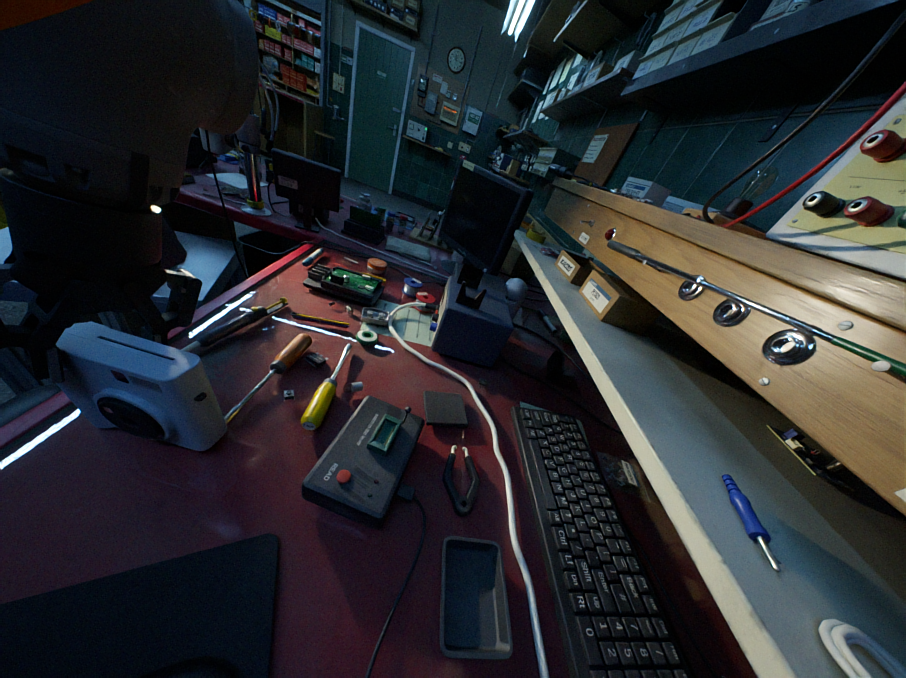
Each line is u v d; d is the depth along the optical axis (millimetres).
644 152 1104
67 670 187
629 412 244
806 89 611
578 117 1906
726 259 248
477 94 4426
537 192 2364
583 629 286
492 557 323
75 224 191
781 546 179
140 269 247
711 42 715
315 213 925
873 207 172
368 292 655
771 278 212
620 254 392
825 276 176
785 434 306
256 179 797
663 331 478
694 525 173
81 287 216
